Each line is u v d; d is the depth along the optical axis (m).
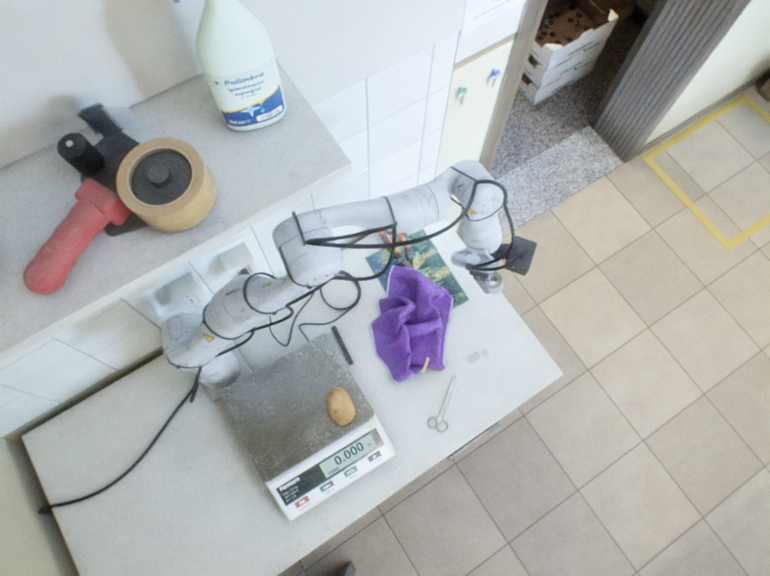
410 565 2.058
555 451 2.210
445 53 1.112
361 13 0.891
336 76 0.981
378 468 1.364
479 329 1.493
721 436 2.245
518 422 2.247
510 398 1.431
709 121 2.778
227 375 1.352
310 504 1.301
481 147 1.585
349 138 1.166
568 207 2.594
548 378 1.451
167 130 0.771
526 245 1.143
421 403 1.422
